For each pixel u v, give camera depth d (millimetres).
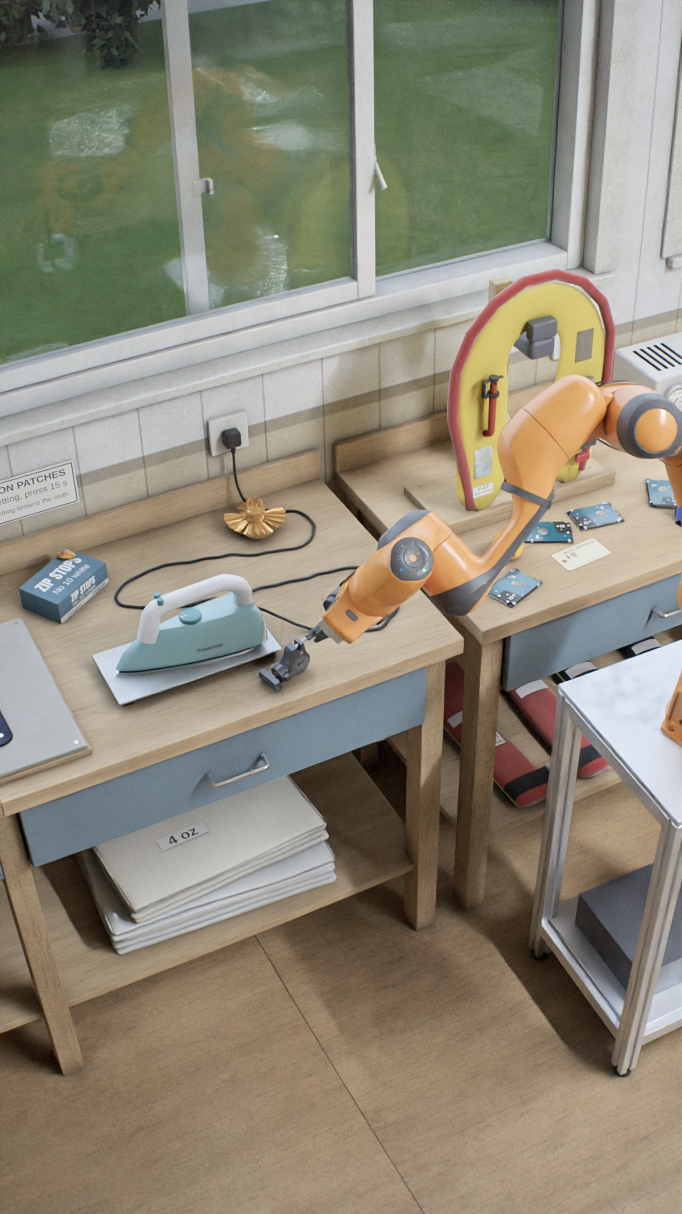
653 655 2695
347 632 2226
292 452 3023
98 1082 2903
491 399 2742
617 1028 2829
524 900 3273
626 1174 2708
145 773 2483
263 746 2585
